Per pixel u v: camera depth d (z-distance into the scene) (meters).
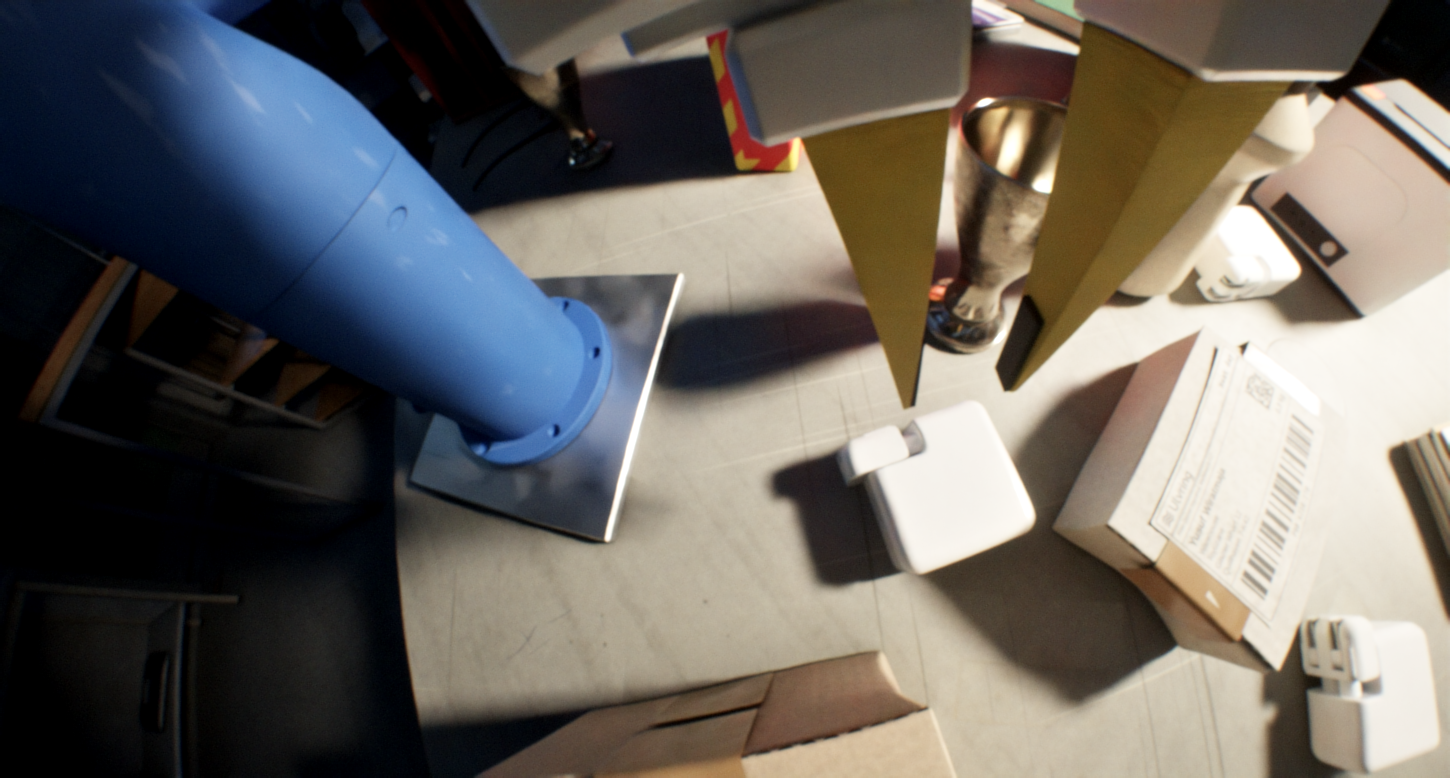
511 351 0.177
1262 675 0.116
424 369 0.146
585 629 0.191
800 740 0.091
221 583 1.190
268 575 1.154
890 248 0.056
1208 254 0.191
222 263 0.073
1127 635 0.143
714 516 0.204
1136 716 0.127
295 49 1.484
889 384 0.216
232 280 0.077
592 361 0.234
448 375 0.155
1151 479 0.123
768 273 0.262
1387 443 0.132
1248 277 0.168
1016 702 0.144
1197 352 0.138
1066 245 0.063
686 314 0.260
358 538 1.140
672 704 0.152
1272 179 0.193
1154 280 0.185
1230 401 0.125
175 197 0.055
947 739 0.143
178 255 0.063
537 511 0.212
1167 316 0.199
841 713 0.104
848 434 0.209
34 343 0.708
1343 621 0.097
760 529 0.198
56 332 0.784
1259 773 0.099
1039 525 0.172
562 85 0.283
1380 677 0.078
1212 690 0.122
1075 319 0.072
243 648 1.035
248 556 1.218
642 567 0.200
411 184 0.117
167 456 0.558
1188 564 0.108
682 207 0.307
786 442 0.214
